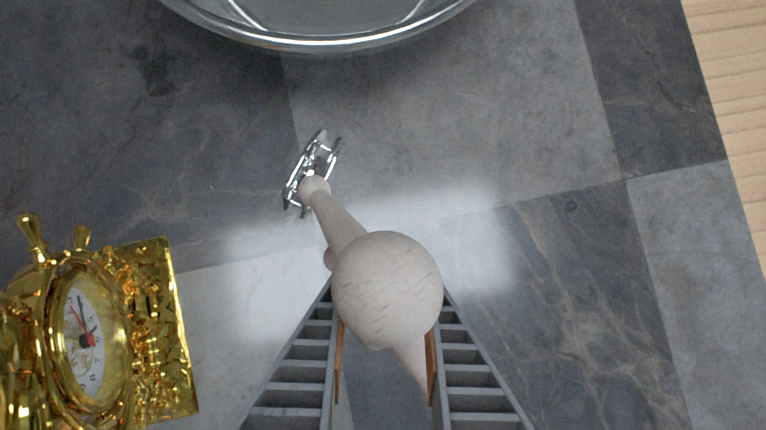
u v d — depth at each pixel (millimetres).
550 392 342
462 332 165
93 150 346
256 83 359
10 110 347
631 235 360
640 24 383
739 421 347
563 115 370
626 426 342
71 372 217
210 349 333
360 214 351
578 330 349
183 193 346
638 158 368
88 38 357
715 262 361
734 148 376
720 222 365
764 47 389
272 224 347
